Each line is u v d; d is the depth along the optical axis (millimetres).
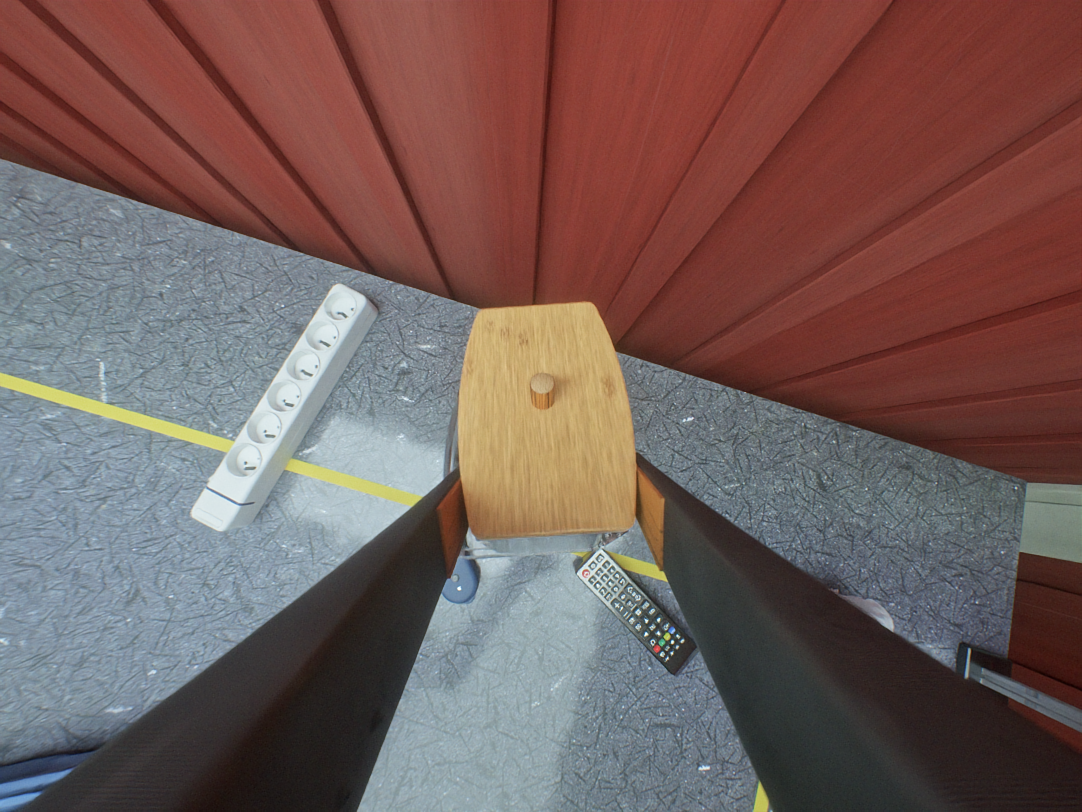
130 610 426
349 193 451
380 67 274
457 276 585
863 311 368
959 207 229
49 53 372
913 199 246
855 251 292
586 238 393
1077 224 229
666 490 85
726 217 309
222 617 429
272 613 432
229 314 479
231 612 430
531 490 102
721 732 433
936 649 456
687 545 70
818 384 529
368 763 51
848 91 201
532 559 452
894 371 433
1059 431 473
